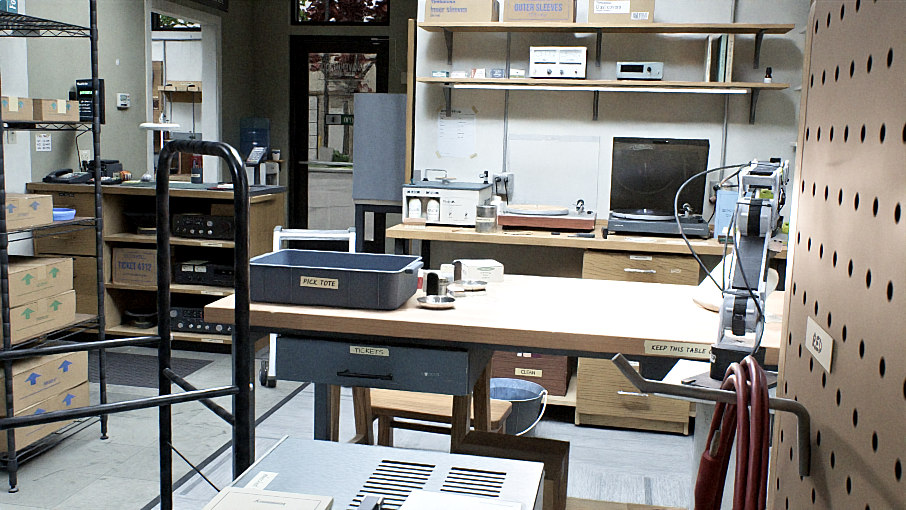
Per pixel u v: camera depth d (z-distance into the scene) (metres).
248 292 1.692
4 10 2.987
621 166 4.362
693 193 4.310
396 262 2.424
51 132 5.251
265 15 7.953
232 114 7.657
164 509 2.153
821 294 0.378
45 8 5.135
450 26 4.193
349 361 2.151
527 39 4.373
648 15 4.016
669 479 3.373
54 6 5.214
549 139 4.415
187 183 5.325
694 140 4.277
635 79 4.162
